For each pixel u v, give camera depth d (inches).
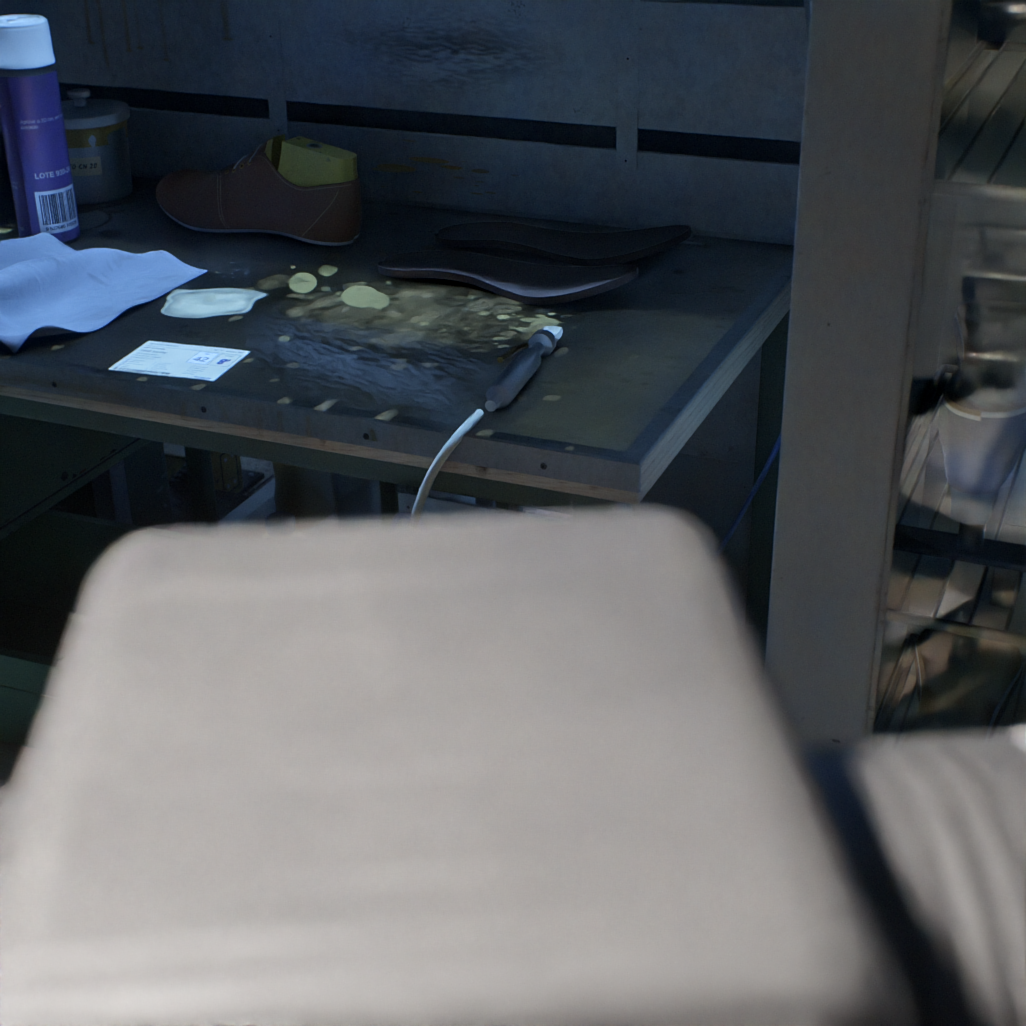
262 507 103.18
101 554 86.10
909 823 8.51
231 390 52.60
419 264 63.55
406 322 58.30
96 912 6.53
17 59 64.02
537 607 8.73
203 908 6.54
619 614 8.65
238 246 67.42
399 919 6.46
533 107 67.83
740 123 64.44
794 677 48.83
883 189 41.22
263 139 74.04
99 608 8.98
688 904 6.51
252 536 9.58
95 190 73.63
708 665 8.17
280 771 7.39
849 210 41.83
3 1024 6.05
